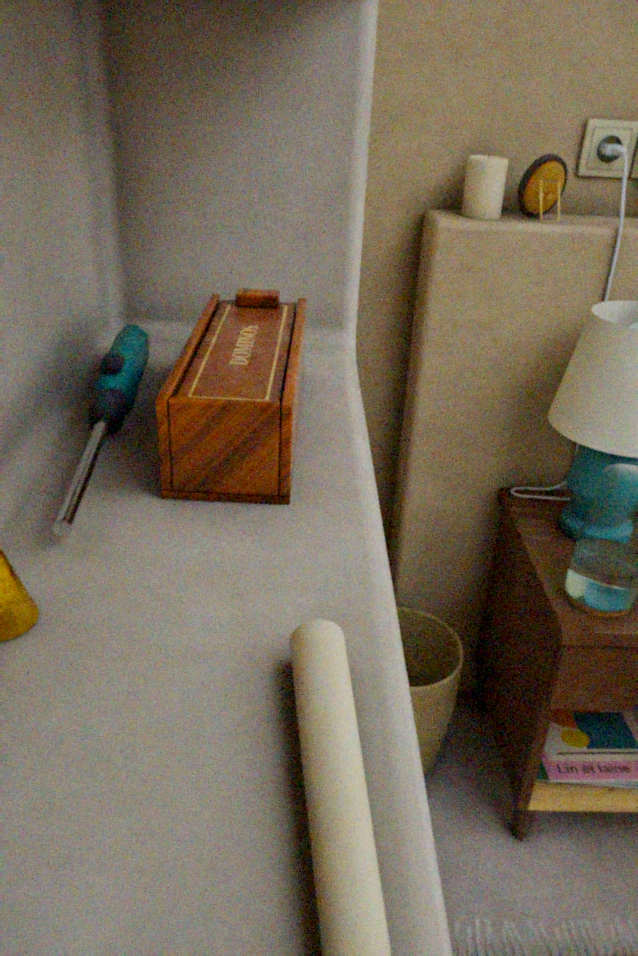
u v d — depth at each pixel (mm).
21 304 420
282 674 290
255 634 309
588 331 1090
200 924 205
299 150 565
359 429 491
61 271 489
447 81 1166
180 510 390
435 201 1250
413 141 1206
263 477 392
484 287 1198
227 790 243
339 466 440
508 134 1203
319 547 366
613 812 1372
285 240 595
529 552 1190
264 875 218
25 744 256
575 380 1108
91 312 563
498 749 1488
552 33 1138
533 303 1211
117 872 217
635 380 1042
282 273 608
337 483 423
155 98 547
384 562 367
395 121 1192
